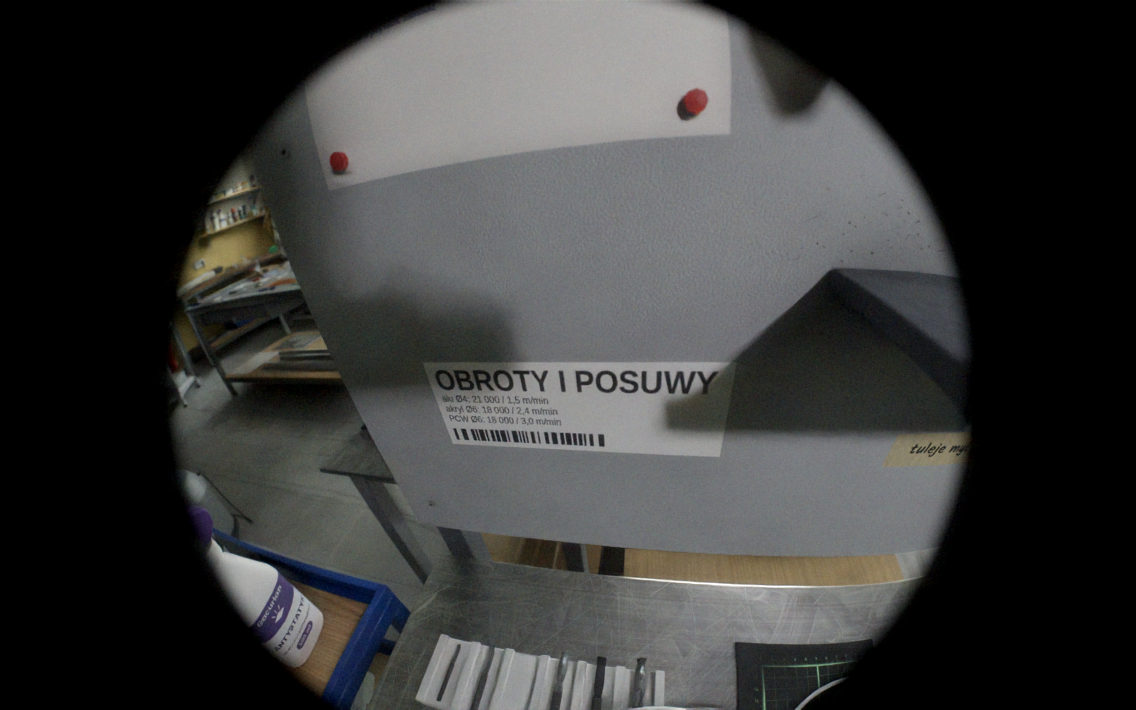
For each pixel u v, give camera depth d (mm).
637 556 890
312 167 174
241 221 3876
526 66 136
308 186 181
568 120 146
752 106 130
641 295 186
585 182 160
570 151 154
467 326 215
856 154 130
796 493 244
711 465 243
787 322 179
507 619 325
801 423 211
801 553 282
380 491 771
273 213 193
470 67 139
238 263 3834
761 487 246
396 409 268
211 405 2636
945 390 88
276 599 343
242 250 4146
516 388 234
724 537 285
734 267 169
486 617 328
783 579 784
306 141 166
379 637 415
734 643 283
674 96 134
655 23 119
